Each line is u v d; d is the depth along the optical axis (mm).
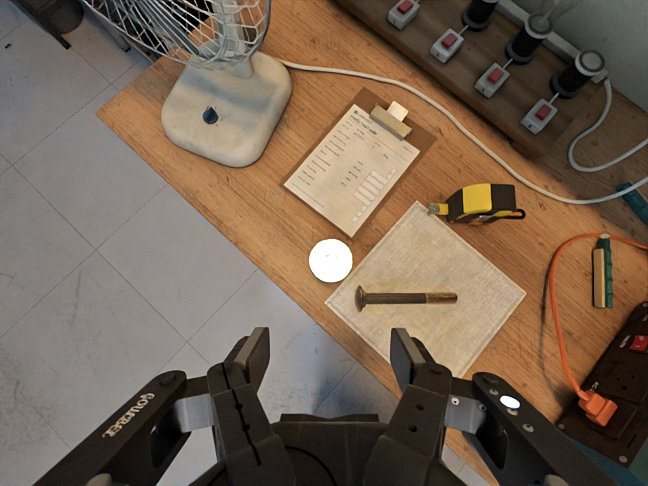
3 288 1187
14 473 1075
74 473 64
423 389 88
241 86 458
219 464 69
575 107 471
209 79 459
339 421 84
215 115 444
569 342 436
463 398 99
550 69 482
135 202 1262
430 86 505
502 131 494
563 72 456
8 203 1248
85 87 1350
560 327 401
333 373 1161
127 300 1190
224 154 442
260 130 449
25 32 1393
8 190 1258
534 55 477
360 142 480
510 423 82
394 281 444
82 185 1269
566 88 460
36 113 1322
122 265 1214
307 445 74
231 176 468
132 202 1262
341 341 428
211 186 465
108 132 1315
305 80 501
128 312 1182
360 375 1162
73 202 1255
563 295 448
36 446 1091
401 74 508
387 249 452
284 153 477
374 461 60
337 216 457
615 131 499
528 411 86
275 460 60
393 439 68
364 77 505
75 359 1147
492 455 92
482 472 403
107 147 1302
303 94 497
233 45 419
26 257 1210
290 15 523
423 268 449
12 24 1399
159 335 1170
